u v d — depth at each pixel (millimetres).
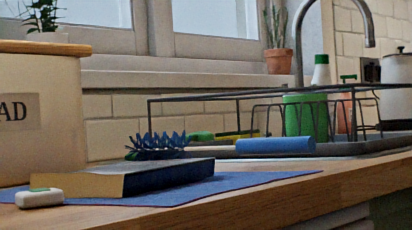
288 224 716
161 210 566
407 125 2085
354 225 908
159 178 720
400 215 1086
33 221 545
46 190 637
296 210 730
